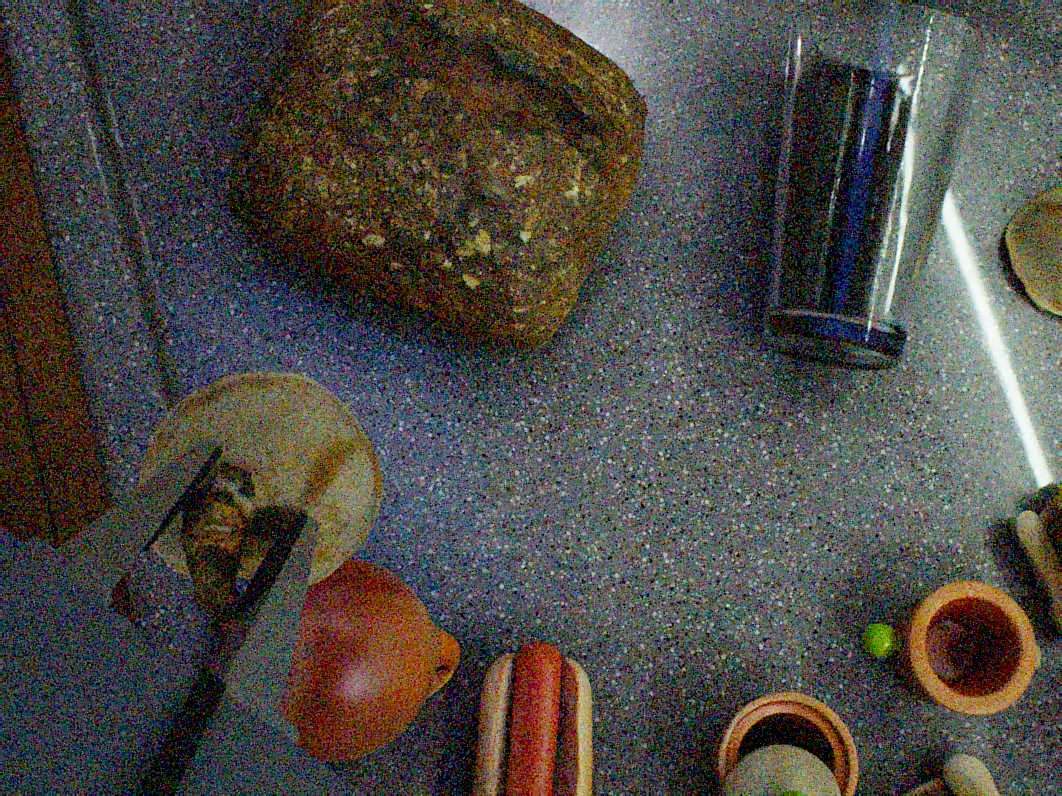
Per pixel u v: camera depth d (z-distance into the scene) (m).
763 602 0.658
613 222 0.650
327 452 0.377
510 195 0.605
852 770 0.600
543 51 0.623
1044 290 0.697
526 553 0.651
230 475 0.356
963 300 0.699
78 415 1.557
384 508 0.649
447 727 0.631
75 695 0.249
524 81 0.614
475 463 0.658
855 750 0.602
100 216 0.634
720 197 0.698
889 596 0.664
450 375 0.665
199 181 0.673
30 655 0.249
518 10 0.633
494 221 0.607
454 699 0.634
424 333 0.668
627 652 0.646
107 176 0.640
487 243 0.606
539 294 0.624
